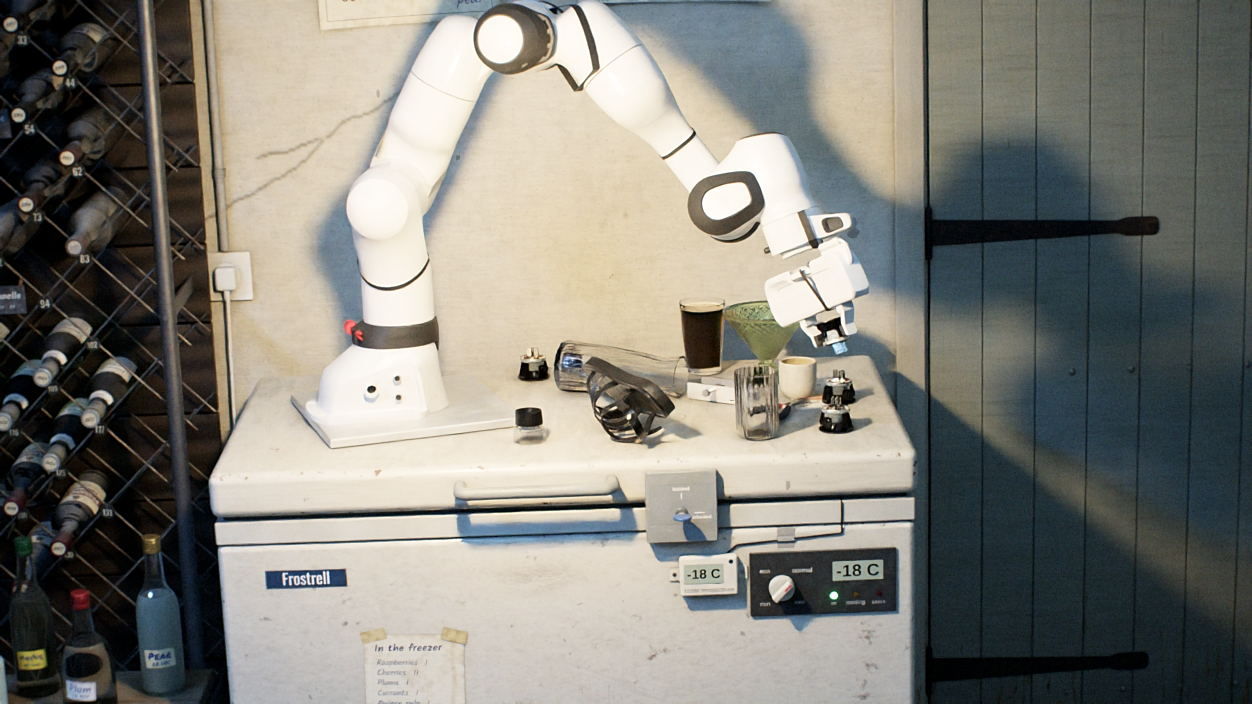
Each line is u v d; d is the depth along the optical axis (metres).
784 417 3.773
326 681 3.676
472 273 4.218
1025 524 4.351
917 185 4.183
